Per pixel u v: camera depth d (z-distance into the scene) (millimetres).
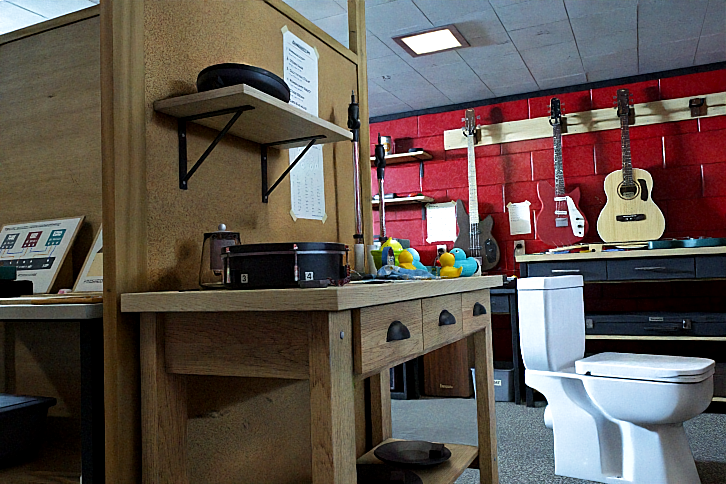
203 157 1395
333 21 2860
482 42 3190
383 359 1211
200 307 1122
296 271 1120
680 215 3707
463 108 4316
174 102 1323
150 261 1315
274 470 1699
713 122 3648
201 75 1385
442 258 1777
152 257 1321
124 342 1228
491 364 2114
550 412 2503
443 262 1775
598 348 3883
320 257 1167
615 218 3731
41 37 2301
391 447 2005
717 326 3182
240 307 1083
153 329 1222
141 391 1231
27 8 2613
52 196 2245
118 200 1235
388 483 1688
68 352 2181
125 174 1255
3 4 2567
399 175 4520
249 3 1715
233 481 1532
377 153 2297
